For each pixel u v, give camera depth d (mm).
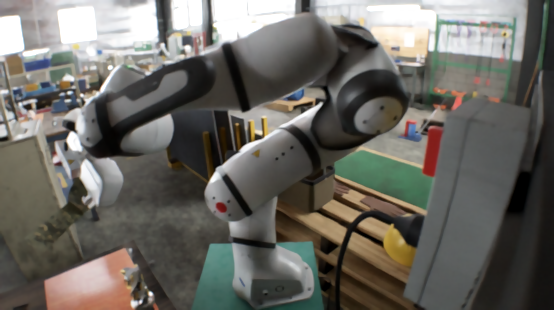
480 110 298
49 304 536
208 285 733
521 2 3892
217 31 11242
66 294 574
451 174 287
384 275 1242
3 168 1207
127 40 14236
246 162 531
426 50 5522
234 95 381
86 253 1805
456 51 5101
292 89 394
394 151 3473
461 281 302
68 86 4420
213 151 2356
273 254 672
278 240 1748
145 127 439
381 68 359
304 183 1485
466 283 298
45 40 11307
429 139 359
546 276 80
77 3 11841
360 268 1299
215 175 537
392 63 383
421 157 3270
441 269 321
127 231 2080
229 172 524
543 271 82
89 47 12937
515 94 4461
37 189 1365
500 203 251
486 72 4772
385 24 6088
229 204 503
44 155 1431
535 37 3673
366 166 2066
